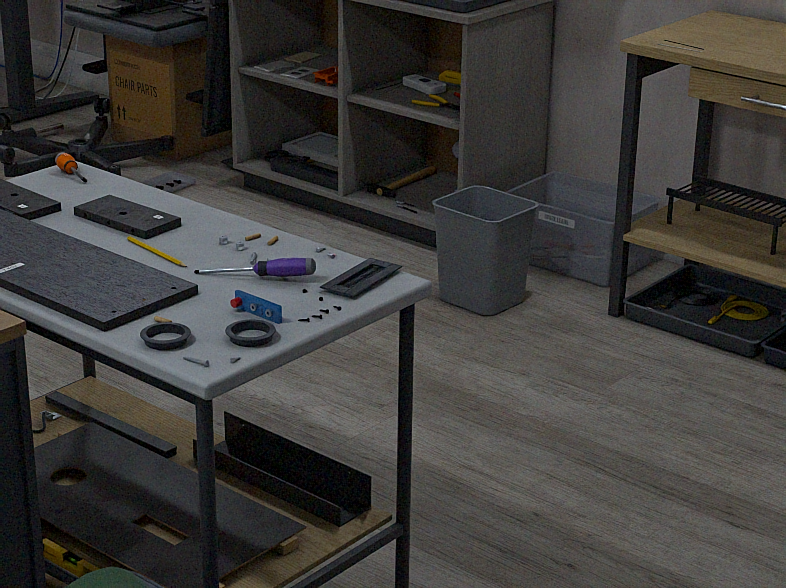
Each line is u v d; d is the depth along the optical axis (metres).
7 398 2.358
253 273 2.538
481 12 4.292
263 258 2.597
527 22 4.478
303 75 4.834
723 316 4.205
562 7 4.563
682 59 3.812
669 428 3.630
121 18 5.120
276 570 2.539
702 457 3.507
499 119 4.501
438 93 4.684
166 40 5.044
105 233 2.691
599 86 4.561
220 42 4.916
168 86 5.244
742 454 3.522
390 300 2.450
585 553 3.143
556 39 4.611
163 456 2.868
